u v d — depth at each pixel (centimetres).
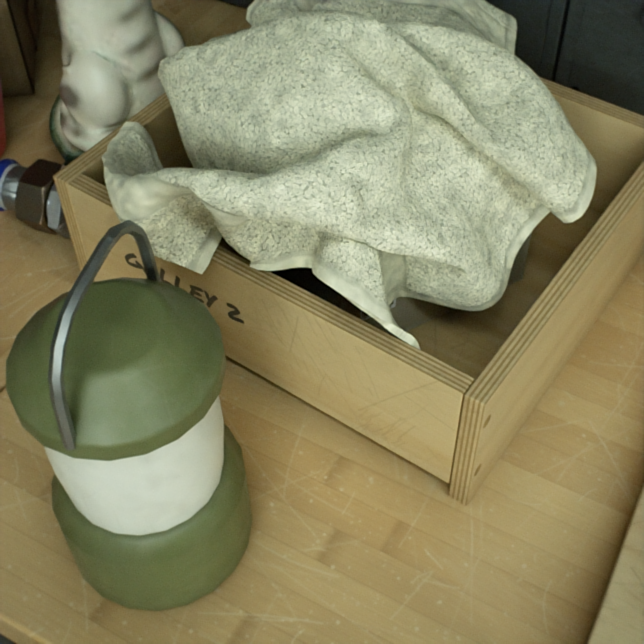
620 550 50.4
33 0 85.6
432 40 51.3
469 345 59.1
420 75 49.0
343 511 53.9
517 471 55.4
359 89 47.7
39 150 74.2
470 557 52.0
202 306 43.1
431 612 50.0
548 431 57.2
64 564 51.9
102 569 47.0
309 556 52.1
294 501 54.3
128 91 67.7
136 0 66.2
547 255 64.0
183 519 45.9
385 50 49.5
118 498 42.7
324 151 46.3
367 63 49.6
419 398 49.8
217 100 51.4
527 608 50.1
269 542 52.7
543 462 55.8
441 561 51.9
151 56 68.0
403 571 51.5
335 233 46.4
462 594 50.6
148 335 39.7
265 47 50.0
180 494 43.9
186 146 55.2
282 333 53.8
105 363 38.8
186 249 52.5
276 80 49.0
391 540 52.7
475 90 51.6
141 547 45.6
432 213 48.9
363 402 53.3
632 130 61.0
